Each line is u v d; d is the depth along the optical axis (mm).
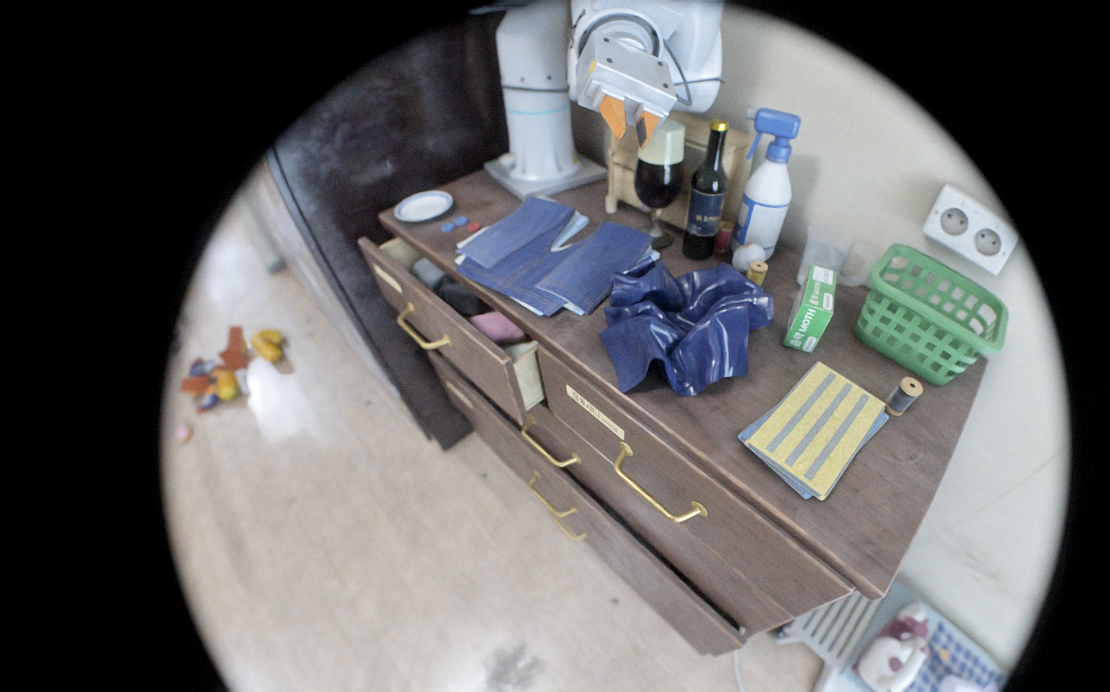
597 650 1060
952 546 797
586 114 793
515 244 622
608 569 1179
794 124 470
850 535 387
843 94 465
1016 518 642
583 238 665
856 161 517
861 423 446
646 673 1030
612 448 581
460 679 1010
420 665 1024
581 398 549
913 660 725
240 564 1143
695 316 537
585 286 566
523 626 1089
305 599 1101
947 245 470
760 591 522
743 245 599
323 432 1427
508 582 1154
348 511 1260
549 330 539
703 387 464
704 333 451
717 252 649
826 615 914
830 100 484
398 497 1292
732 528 470
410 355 1046
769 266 632
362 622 1076
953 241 461
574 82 474
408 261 795
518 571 1172
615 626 1094
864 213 557
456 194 760
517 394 595
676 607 778
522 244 623
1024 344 486
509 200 741
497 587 1145
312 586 1123
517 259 611
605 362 509
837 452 424
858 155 510
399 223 701
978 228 425
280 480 1314
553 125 684
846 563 372
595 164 796
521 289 566
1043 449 538
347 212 717
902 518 397
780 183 534
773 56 490
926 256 498
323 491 1296
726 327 449
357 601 1107
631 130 611
